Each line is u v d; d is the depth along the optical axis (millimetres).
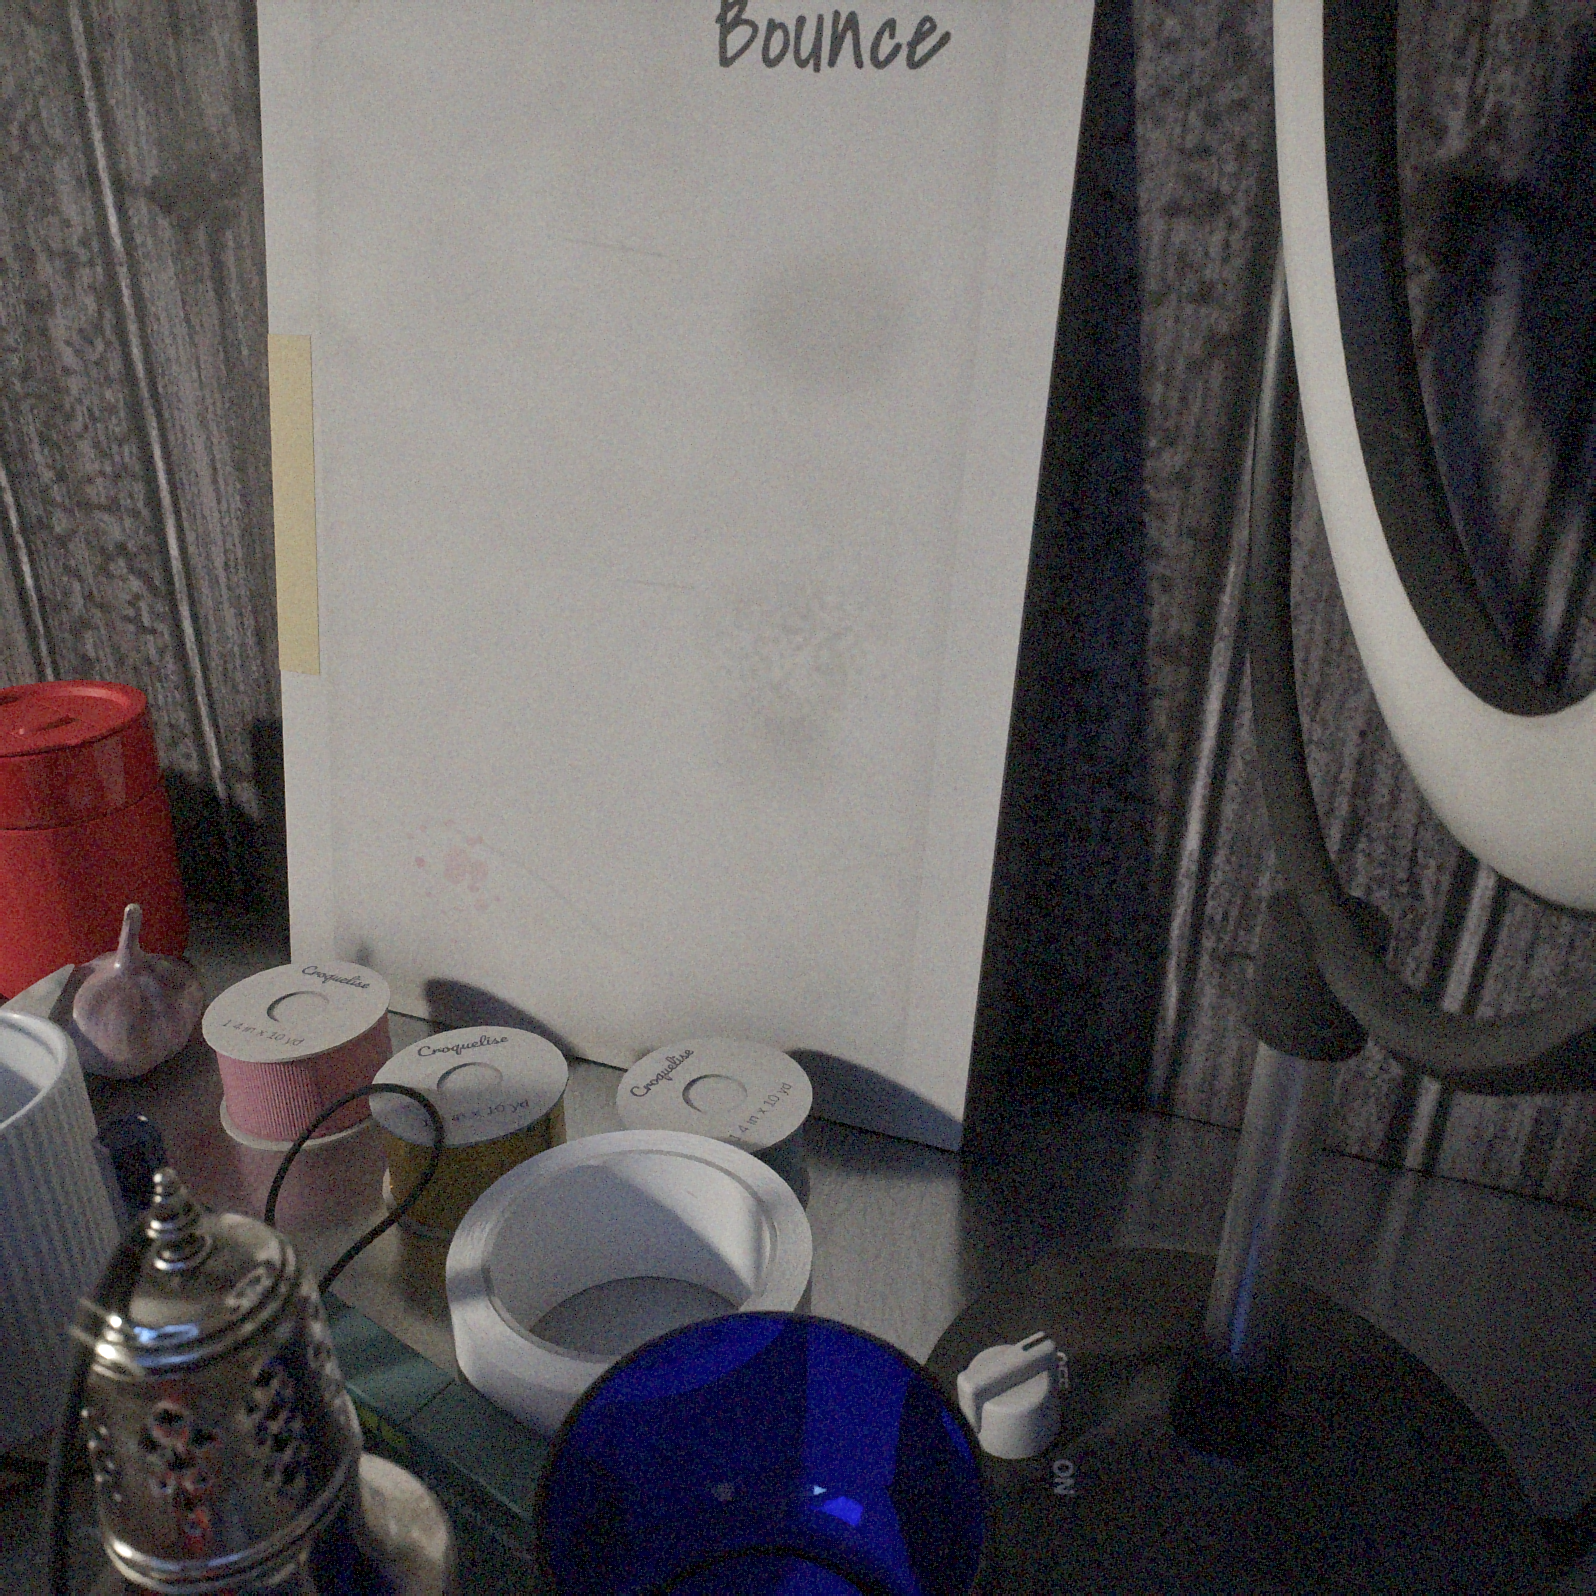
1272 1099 278
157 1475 189
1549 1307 403
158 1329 186
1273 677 326
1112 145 389
